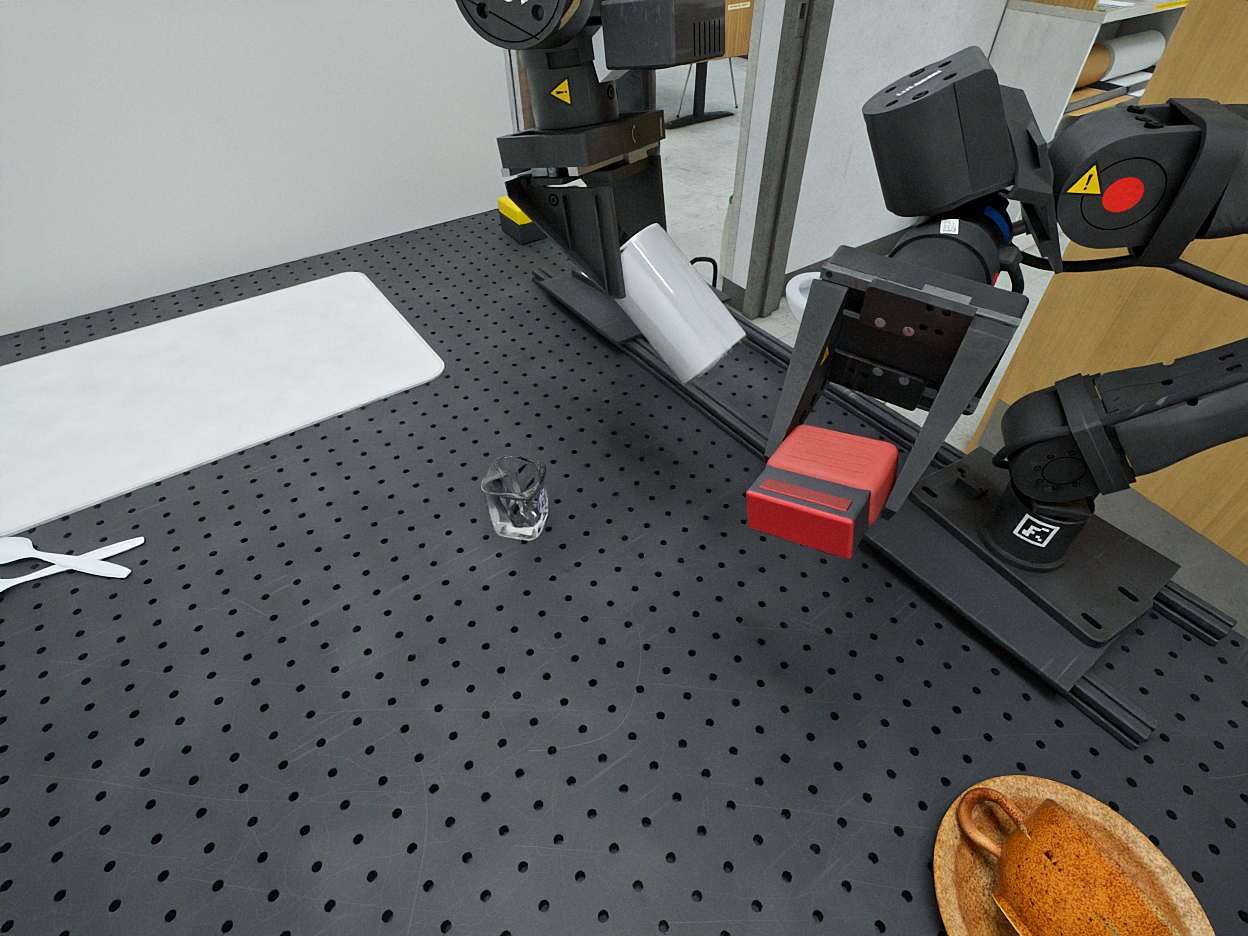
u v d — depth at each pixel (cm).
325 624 51.3
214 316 84.4
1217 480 129.2
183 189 83.8
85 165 76.9
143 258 85.4
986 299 31.4
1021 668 49.1
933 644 50.5
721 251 263.1
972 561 53.2
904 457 66.3
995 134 32.4
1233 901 38.2
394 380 74.6
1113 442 42.4
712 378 76.0
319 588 53.8
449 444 67.1
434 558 56.2
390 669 48.5
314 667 48.6
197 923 36.9
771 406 72.2
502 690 47.4
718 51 38.0
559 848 39.9
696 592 53.9
